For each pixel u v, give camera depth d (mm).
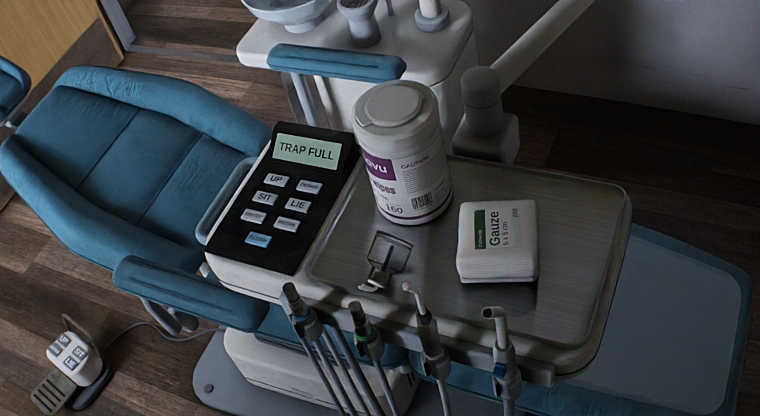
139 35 3340
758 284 1878
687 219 2068
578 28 2139
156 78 1717
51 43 2821
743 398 1689
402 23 1709
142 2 3539
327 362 1022
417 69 1590
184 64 3098
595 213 925
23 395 2160
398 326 903
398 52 1641
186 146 1669
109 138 1649
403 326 901
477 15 2268
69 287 2412
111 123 1668
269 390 1973
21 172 1534
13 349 2288
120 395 2093
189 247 1540
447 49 1613
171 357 2145
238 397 1978
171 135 1671
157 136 1663
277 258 989
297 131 1098
